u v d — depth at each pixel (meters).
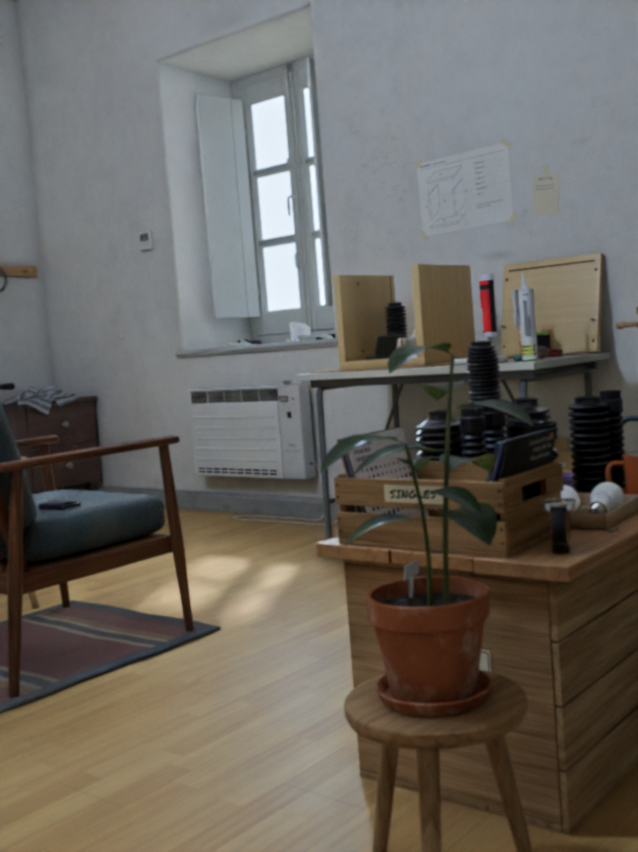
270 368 4.579
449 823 1.593
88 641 2.775
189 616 2.779
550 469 1.654
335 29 4.116
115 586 3.451
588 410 1.936
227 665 2.484
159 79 4.849
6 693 2.378
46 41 5.376
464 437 1.831
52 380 5.688
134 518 2.697
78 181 5.337
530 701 1.543
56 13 5.292
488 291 3.310
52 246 5.555
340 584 3.229
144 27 4.862
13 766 1.957
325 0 4.132
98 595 3.337
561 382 3.639
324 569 3.463
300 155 4.864
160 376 5.087
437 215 3.899
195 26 4.637
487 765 1.609
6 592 2.394
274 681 2.337
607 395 1.980
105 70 5.088
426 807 1.296
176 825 1.658
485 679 1.401
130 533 2.688
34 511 2.461
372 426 4.232
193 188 4.988
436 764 1.303
